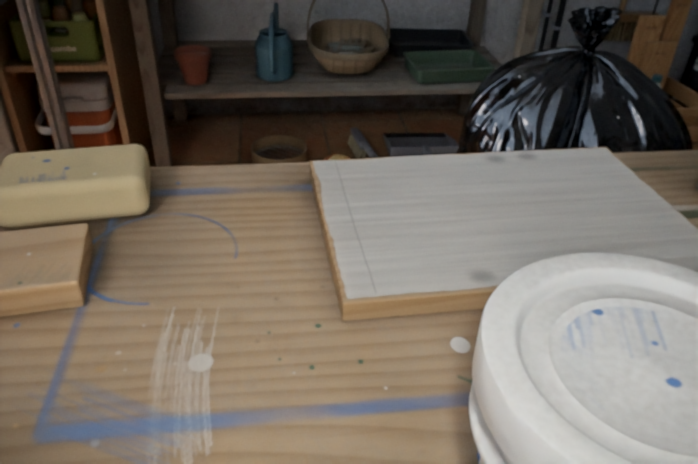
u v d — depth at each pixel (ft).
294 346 1.204
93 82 6.066
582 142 4.125
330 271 1.405
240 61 6.877
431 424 1.059
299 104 8.222
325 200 1.560
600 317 0.718
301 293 1.337
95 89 6.062
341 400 1.096
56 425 1.032
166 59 6.855
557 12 7.944
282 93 6.173
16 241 1.347
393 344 1.217
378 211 1.524
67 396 1.085
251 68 6.701
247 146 7.352
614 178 1.705
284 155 7.190
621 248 1.424
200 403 1.081
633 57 7.454
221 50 7.171
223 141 7.442
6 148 6.033
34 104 6.346
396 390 1.119
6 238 1.355
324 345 1.209
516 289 0.727
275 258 1.439
